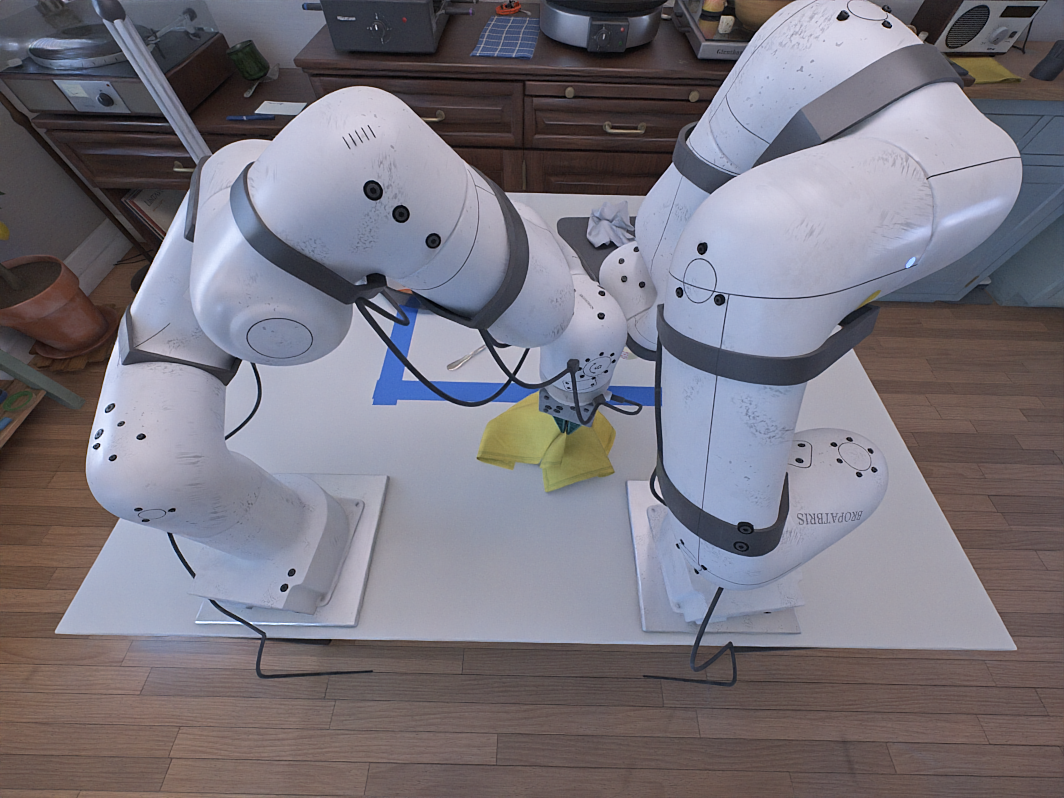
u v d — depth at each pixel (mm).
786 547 259
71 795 902
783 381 173
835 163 162
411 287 241
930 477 1362
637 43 981
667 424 246
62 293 1359
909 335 1715
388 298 334
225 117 1159
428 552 527
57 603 1108
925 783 938
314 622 471
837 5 199
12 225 1514
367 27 908
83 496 1272
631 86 981
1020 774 950
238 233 189
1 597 1114
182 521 320
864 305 203
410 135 184
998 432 1461
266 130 1141
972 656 1078
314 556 443
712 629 475
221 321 204
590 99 1006
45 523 1225
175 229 290
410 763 942
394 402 653
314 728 973
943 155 170
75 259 1713
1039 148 1217
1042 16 1246
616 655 1065
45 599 1113
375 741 961
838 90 192
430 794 913
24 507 1250
